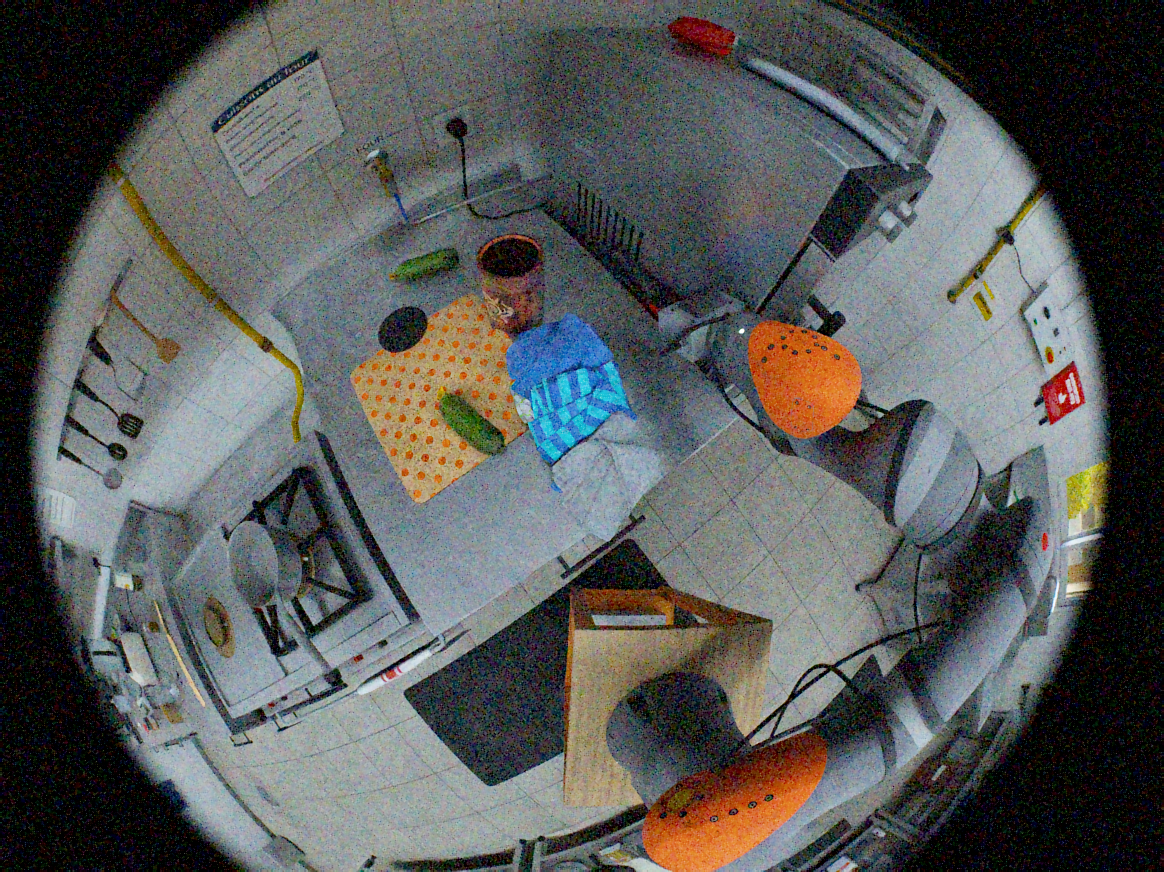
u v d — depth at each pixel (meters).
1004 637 0.084
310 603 0.590
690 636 0.597
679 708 0.472
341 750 1.138
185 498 0.753
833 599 1.375
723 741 0.371
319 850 0.683
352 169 0.505
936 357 1.020
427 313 0.713
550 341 0.638
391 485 0.617
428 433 0.640
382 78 0.355
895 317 1.146
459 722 1.234
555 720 1.247
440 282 0.735
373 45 0.263
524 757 1.193
